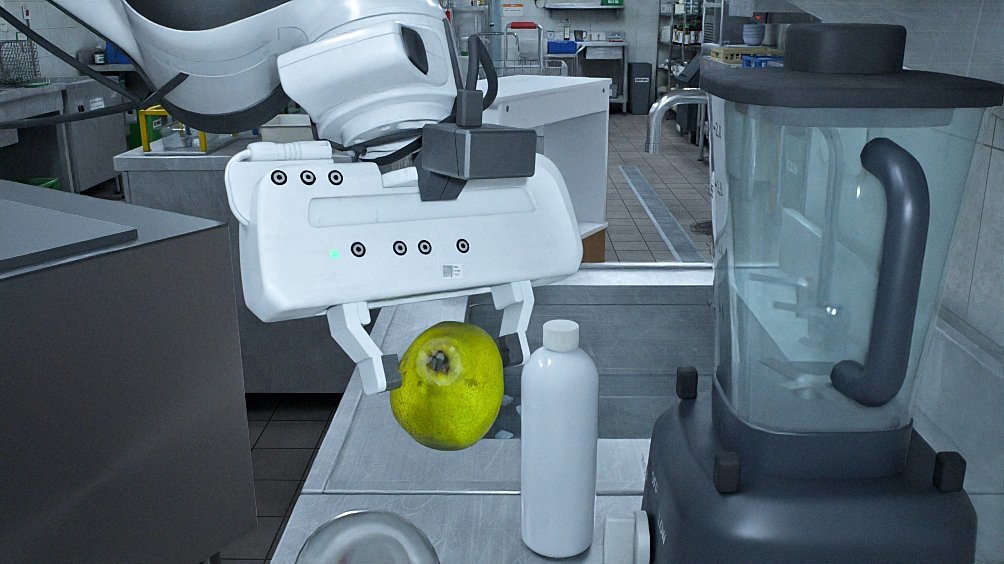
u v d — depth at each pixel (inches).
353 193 18.34
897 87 18.08
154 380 72.33
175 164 109.99
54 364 64.90
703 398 25.91
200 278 74.50
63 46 274.50
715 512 20.95
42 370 64.21
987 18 35.38
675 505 22.04
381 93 18.48
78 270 65.30
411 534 26.21
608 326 60.38
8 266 62.91
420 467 36.19
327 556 26.27
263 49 19.94
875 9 35.34
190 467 76.79
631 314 60.12
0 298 60.84
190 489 77.17
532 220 20.74
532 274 20.39
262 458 109.90
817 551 20.33
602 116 100.26
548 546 29.49
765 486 21.16
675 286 59.51
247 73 20.53
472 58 16.93
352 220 18.29
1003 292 36.89
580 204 104.51
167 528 75.77
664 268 63.18
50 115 223.62
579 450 28.55
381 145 20.56
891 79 18.97
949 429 38.29
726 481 20.79
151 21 18.25
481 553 30.09
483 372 18.50
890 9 35.33
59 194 87.92
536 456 28.76
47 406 64.96
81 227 75.67
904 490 20.93
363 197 18.56
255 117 22.91
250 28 18.77
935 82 18.66
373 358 18.04
